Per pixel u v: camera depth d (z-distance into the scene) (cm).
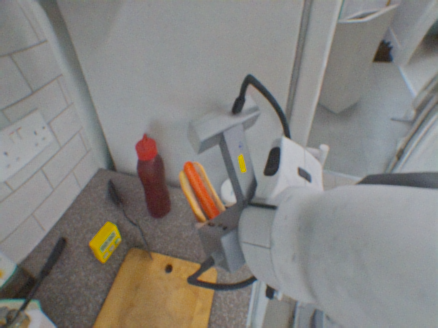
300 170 25.6
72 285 61.8
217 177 76.8
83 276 63.2
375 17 218.9
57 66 67.3
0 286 54.5
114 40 61.1
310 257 17.2
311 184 26.2
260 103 57.8
